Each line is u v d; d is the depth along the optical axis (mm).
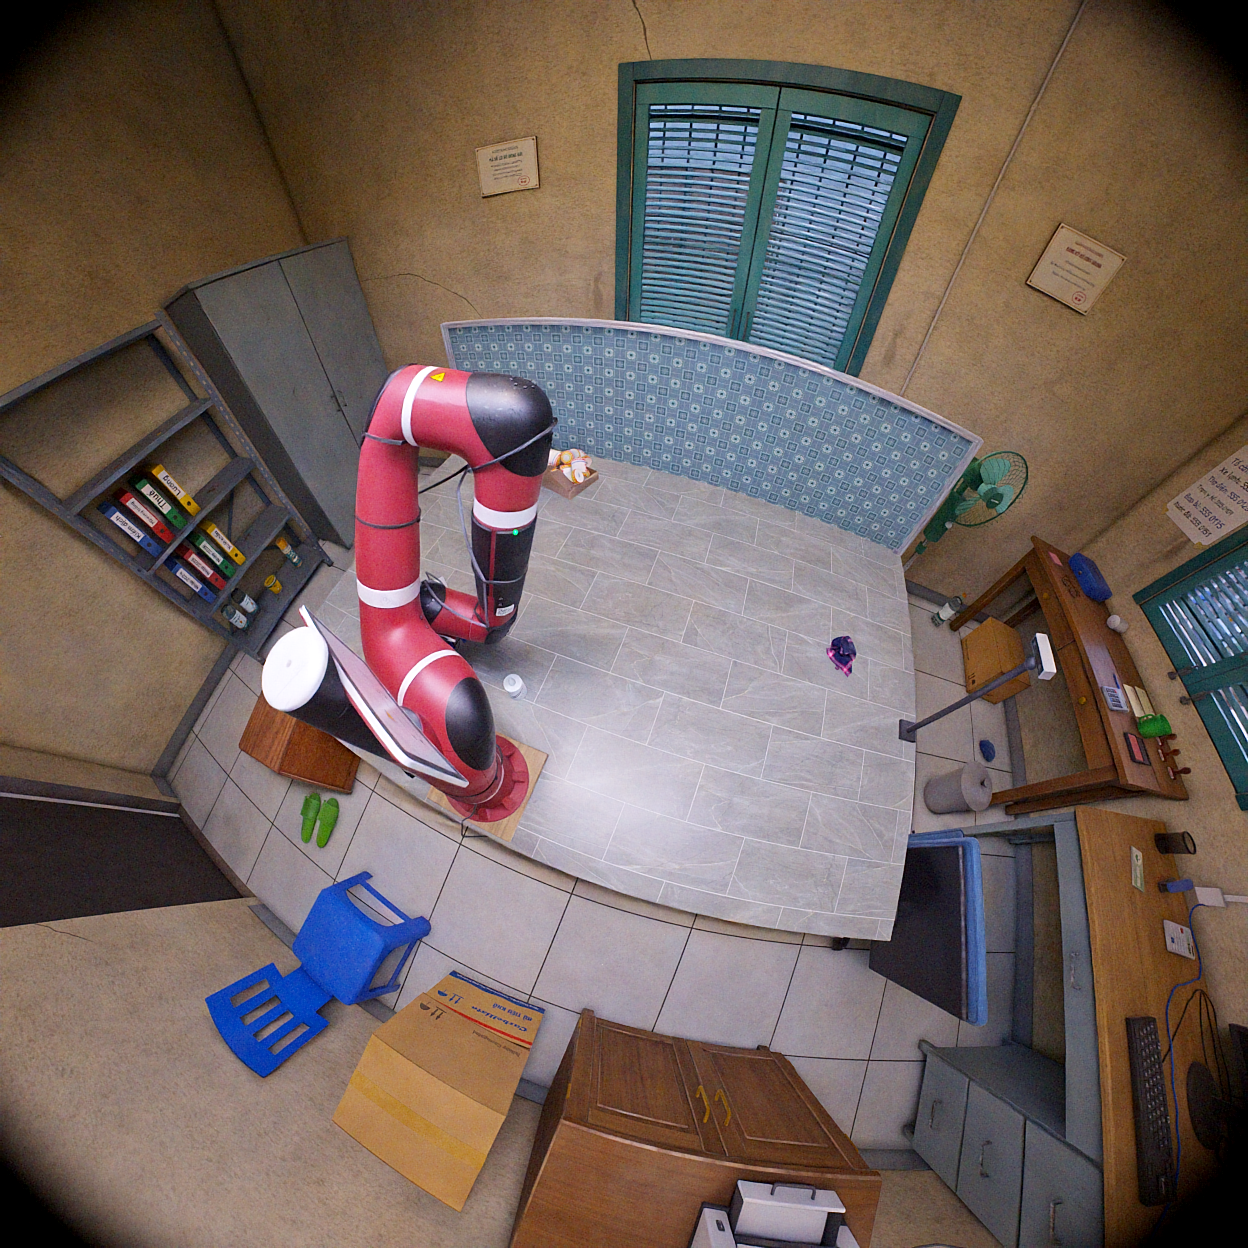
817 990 898
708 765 796
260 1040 414
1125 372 553
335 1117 318
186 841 955
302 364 1253
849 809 717
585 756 806
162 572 1091
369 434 347
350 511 2003
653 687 901
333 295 1204
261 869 1033
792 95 465
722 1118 419
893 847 650
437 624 637
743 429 1087
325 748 1179
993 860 1078
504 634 668
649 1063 617
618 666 929
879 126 451
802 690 894
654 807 745
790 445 1062
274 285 906
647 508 1238
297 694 229
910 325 916
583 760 801
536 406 356
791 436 1035
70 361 407
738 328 1288
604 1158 311
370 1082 387
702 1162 301
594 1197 259
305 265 979
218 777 1229
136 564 815
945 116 357
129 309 577
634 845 698
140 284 569
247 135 567
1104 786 762
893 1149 455
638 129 660
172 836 906
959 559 1639
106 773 803
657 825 723
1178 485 610
